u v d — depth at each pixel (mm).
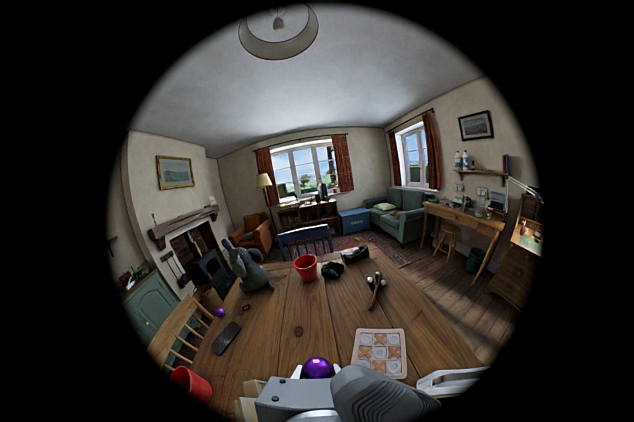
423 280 1029
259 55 219
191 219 1016
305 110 1405
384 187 2770
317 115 1619
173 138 629
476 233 852
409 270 1245
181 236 1068
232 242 1896
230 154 2058
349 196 2742
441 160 1214
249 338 255
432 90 650
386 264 527
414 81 621
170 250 699
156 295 336
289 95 978
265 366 174
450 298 676
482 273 647
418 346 165
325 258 680
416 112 1244
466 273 797
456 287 736
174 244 916
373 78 741
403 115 1541
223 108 760
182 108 382
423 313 249
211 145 1385
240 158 2138
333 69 640
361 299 383
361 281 468
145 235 395
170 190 748
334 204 2503
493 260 565
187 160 973
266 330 294
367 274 499
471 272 745
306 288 483
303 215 2717
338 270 537
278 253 2273
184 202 993
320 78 766
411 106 1182
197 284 1151
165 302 404
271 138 2114
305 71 636
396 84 767
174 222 744
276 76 621
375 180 2689
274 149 2211
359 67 597
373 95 1079
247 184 2353
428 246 1537
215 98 556
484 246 722
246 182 2335
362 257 604
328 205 2716
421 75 487
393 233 1833
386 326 260
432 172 1384
